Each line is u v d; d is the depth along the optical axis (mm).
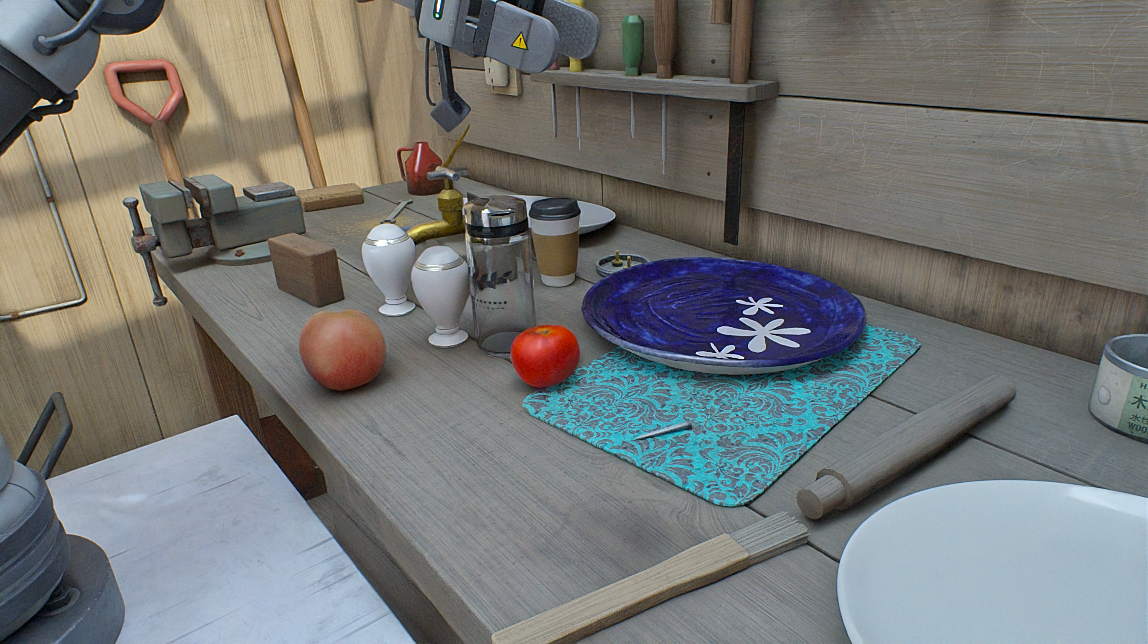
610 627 433
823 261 913
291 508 692
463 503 544
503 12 530
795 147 876
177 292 1057
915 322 803
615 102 1102
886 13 750
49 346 1583
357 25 1778
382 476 580
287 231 1119
